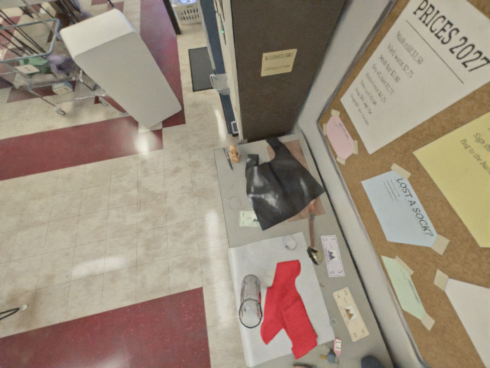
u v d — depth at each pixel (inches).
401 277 17.34
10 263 57.96
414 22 11.69
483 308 11.25
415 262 15.49
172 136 75.04
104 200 65.27
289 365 21.00
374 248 20.44
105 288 55.01
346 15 18.08
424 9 11.01
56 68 65.12
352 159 20.98
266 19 16.53
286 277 24.01
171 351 49.27
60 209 64.26
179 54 93.68
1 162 71.59
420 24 11.39
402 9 12.30
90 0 113.40
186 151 72.31
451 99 10.63
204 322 51.56
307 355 21.31
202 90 84.04
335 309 22.93
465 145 10.44
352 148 20.46
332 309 22.94
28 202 65.37
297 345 21.09
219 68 41.73
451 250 12.44
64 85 74.05
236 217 27.37
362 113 17.86
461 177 10.96
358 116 18.48
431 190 12.92
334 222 26.90
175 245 59.30
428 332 15.68
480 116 9.61
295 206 27.50
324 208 27.69
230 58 19.56
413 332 17.36
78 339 50.51
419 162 13.34
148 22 104.17
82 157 71.94
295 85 25.75
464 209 11.15
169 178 68.10
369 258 22.72
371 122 16.97
